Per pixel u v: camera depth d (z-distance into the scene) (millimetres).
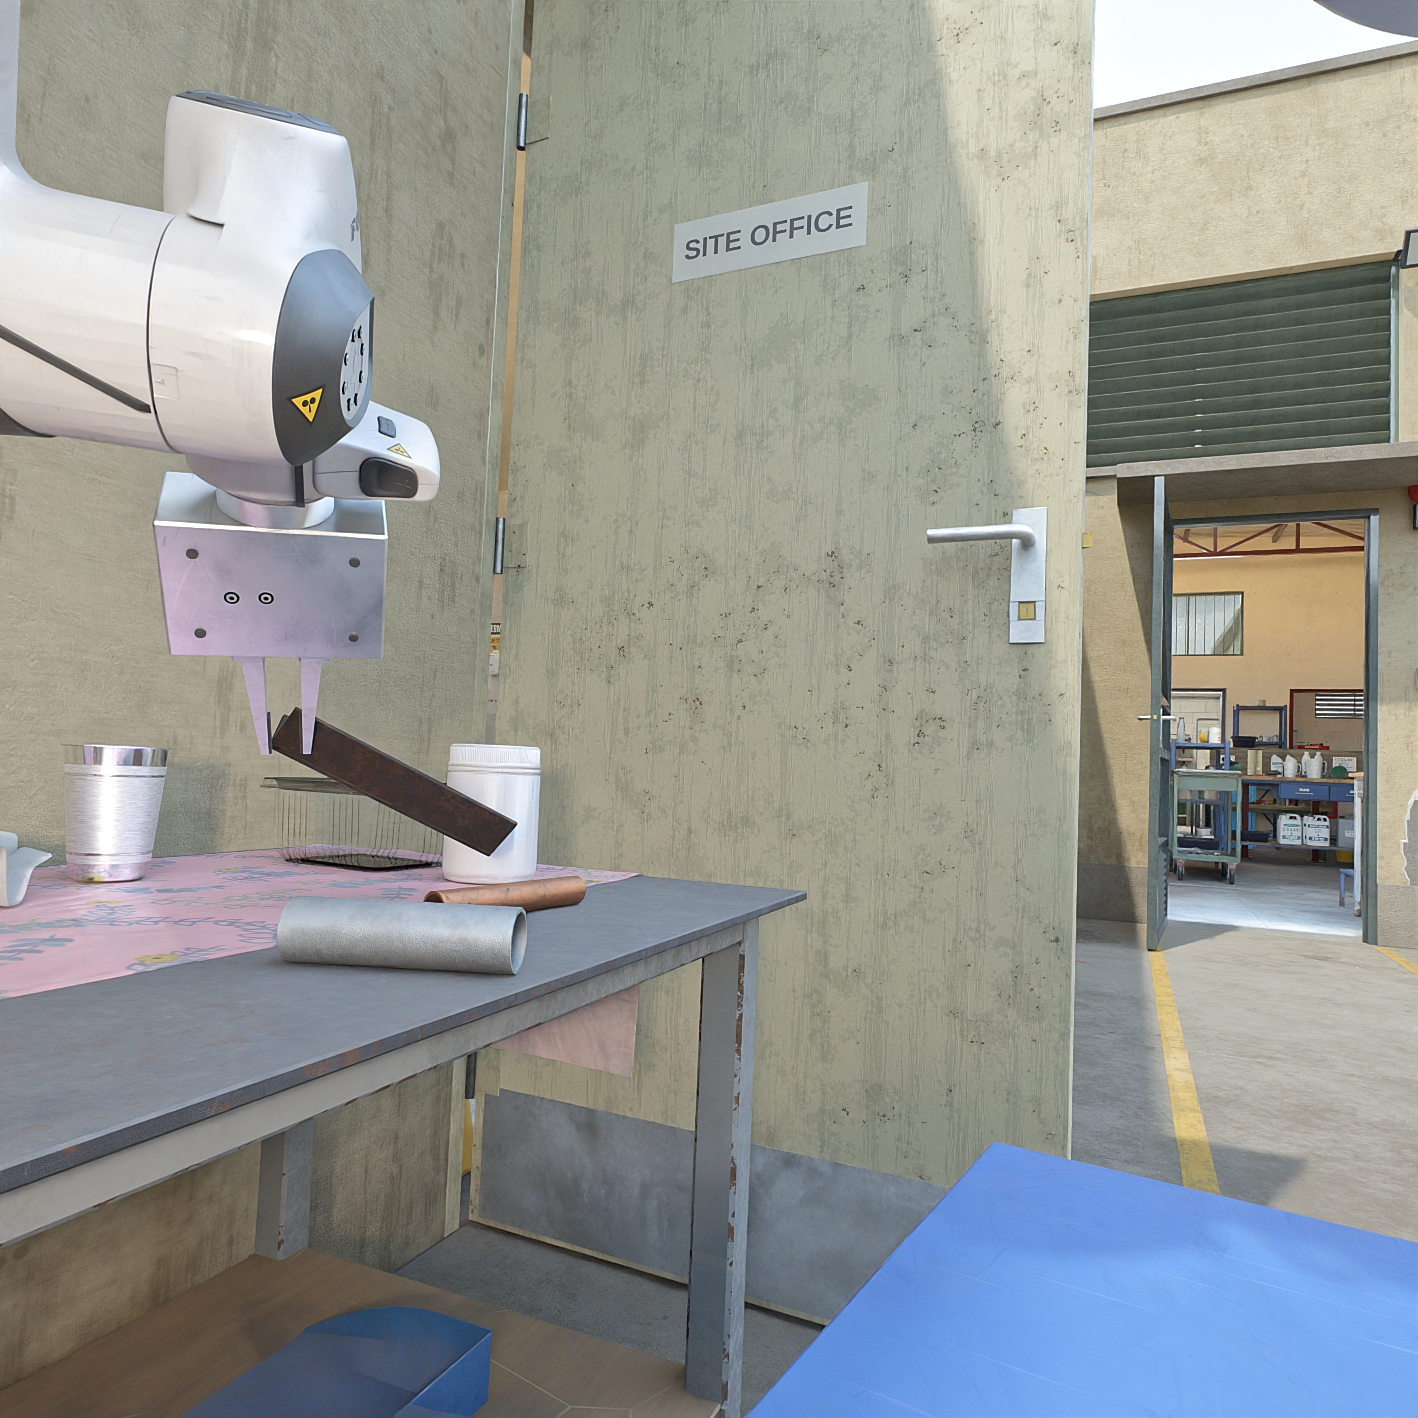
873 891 1261
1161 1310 222
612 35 1528
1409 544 4722
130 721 986
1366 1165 1897
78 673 936
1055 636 1186
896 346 1296
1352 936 4919
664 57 1484
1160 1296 228
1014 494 1218
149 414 384
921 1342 206
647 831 1408
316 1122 1224
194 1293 934
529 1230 1447
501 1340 879
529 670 1515
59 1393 783
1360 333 4977
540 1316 1266
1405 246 4692
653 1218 1362
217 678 1079
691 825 1378
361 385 447
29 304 355
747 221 1403
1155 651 4282
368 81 1275
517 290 3755
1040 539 1198
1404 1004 3372
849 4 1358
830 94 1361
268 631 573
